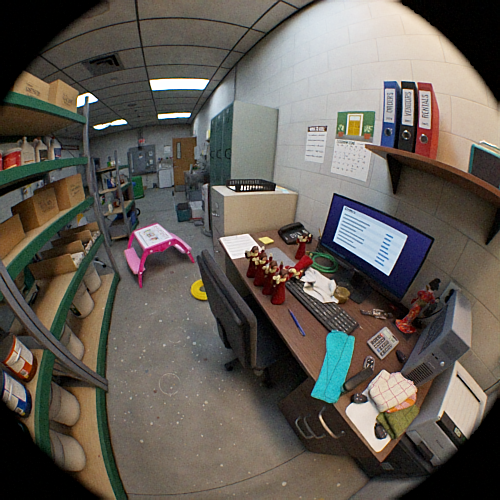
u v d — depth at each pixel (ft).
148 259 6.952
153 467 1.025
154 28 1.729
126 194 9.359
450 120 0.719
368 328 1.843
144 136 18.188
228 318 1.702
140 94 7.220
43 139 1.795
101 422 1.298
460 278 1.148
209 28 2.443
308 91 2.907
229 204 3.711
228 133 4.297
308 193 4.035
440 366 0.674
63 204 2.633
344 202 2.392
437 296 1.526
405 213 1.971
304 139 3.631
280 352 2.469
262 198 3.993
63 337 1.934
